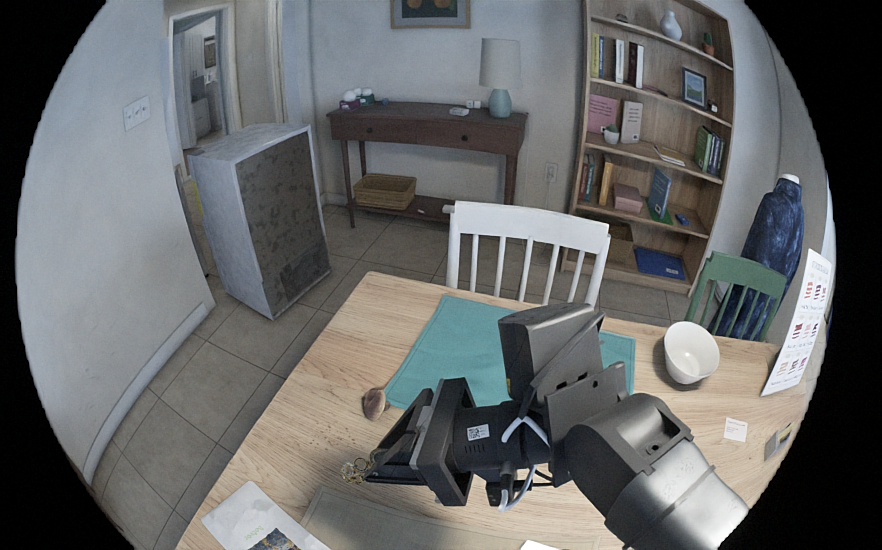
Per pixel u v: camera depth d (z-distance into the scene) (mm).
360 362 694
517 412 265
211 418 1325
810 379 910
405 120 1979
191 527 351
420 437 274
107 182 1067
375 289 867
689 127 1661
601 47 1442
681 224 1754
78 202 905
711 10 916
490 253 2311
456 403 297
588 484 186
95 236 1049
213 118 5318
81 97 716
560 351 230
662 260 2038
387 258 2287
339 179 2746
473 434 268
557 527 404
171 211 1514
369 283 885
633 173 1980
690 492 111
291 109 2357
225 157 1405
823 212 694
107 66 805
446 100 2170
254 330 1790
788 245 706
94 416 959
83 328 984
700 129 1529
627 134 1735
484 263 2230
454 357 700
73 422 756
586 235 862
